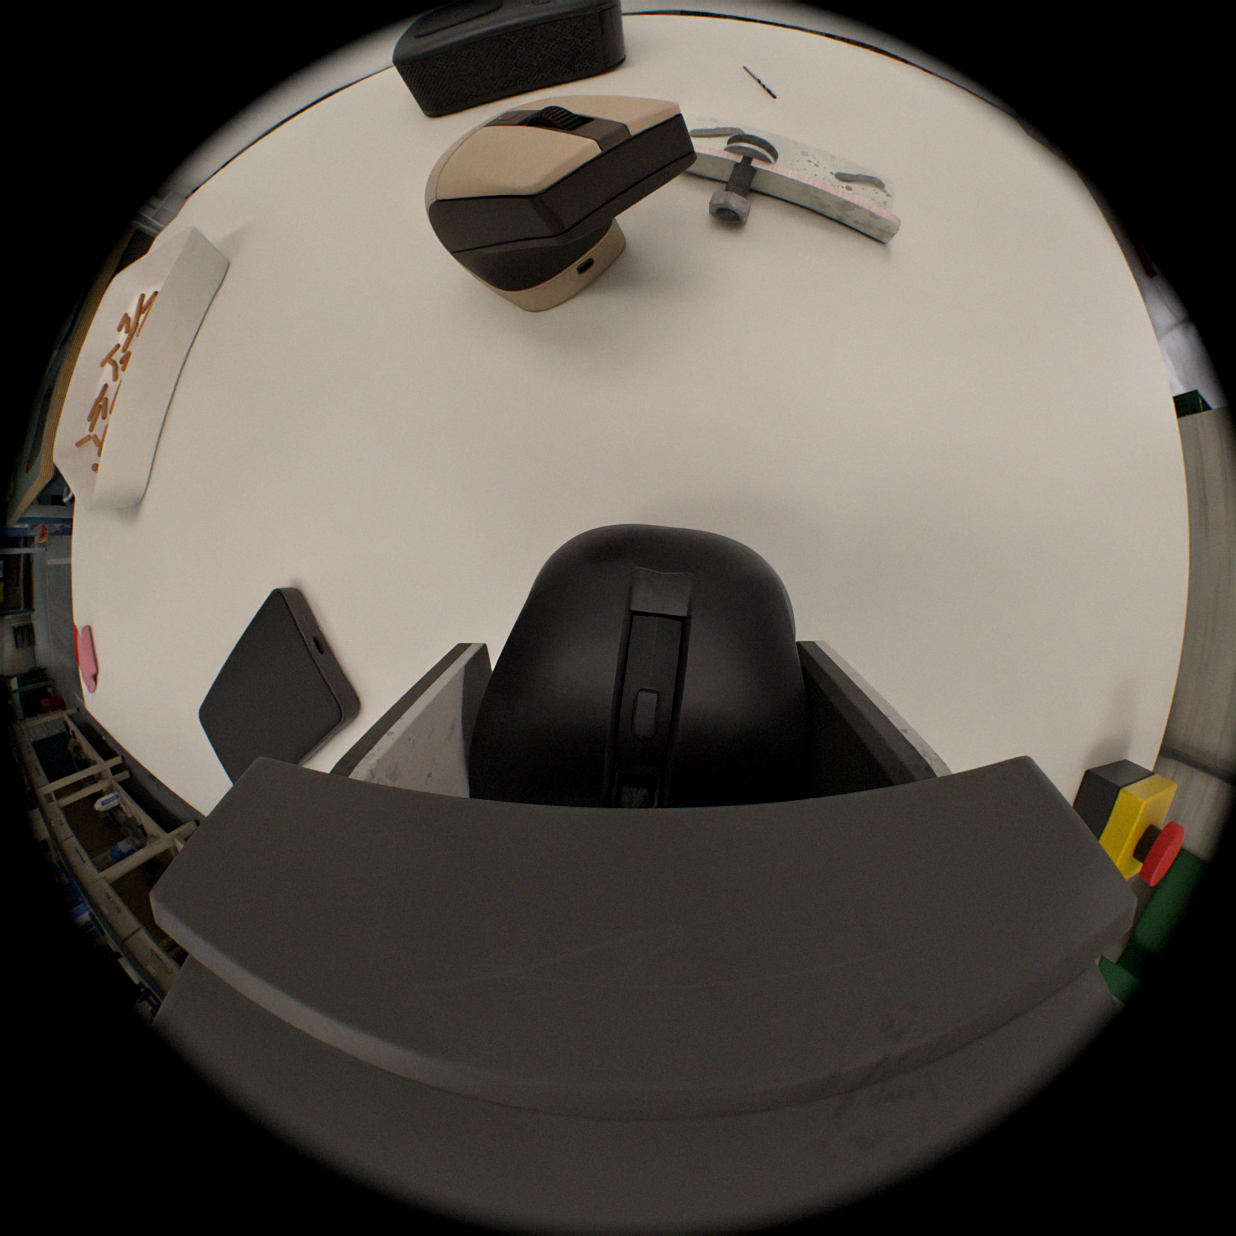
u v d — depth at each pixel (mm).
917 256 120
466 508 149
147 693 186
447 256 138
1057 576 132
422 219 135
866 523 139
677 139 61
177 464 161
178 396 157
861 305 128
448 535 151
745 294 132
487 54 77
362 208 135
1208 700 238
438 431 147
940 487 134
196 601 168
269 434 153
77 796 759
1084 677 134
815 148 108
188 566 167
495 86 105
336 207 135
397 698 160
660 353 138
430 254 138
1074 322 110
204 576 166
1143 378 103
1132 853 88
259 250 141
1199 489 254
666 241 131
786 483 140
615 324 138
